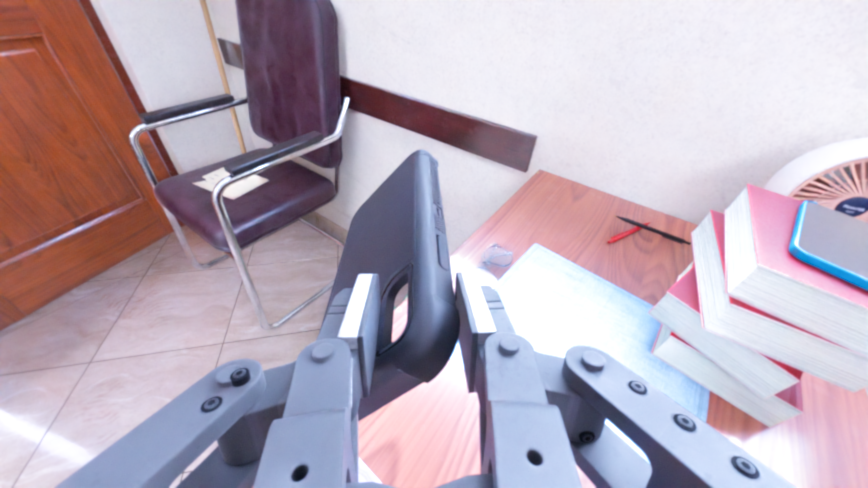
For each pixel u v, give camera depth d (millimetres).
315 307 1326
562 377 76
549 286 504
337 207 1515
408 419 341
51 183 1145
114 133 1263
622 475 69
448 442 327
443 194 1077
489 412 60
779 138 552
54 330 1161
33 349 1103
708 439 57
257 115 1252
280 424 53
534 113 770
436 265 119
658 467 57
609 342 433
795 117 529
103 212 1317
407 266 124
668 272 552
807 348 306
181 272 1413
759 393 343
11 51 982
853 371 297
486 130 846
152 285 1346
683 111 608
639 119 655
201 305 1290
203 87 1393
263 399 69
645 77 615
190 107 1115
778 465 335
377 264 148
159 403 1005
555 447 50
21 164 1066
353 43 976
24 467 861
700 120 600
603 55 636
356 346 84
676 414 61
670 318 393
